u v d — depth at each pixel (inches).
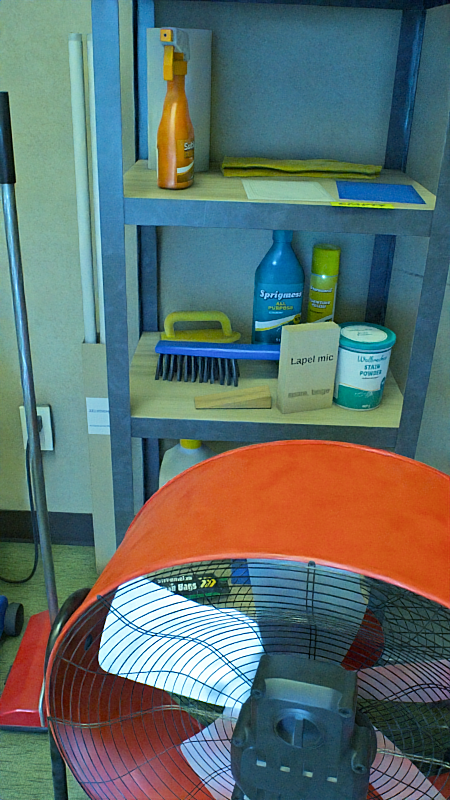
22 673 52.91
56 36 49.67
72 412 64.05
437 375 61.46
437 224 38.88
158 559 28.10
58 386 62.84
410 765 31.82
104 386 57.73
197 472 34.76
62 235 56.48
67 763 35.00
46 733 51.02
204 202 38.76
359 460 31.69
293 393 45.66
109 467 61.40
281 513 28.17
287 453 32.69
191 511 30.72
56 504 68.90
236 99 51.43
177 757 42.12
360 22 48.81
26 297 59.00
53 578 50.26
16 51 50.18
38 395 63.32
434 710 53.99
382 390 47.09
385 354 45.26
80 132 48.81
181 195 39.61
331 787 29.37
